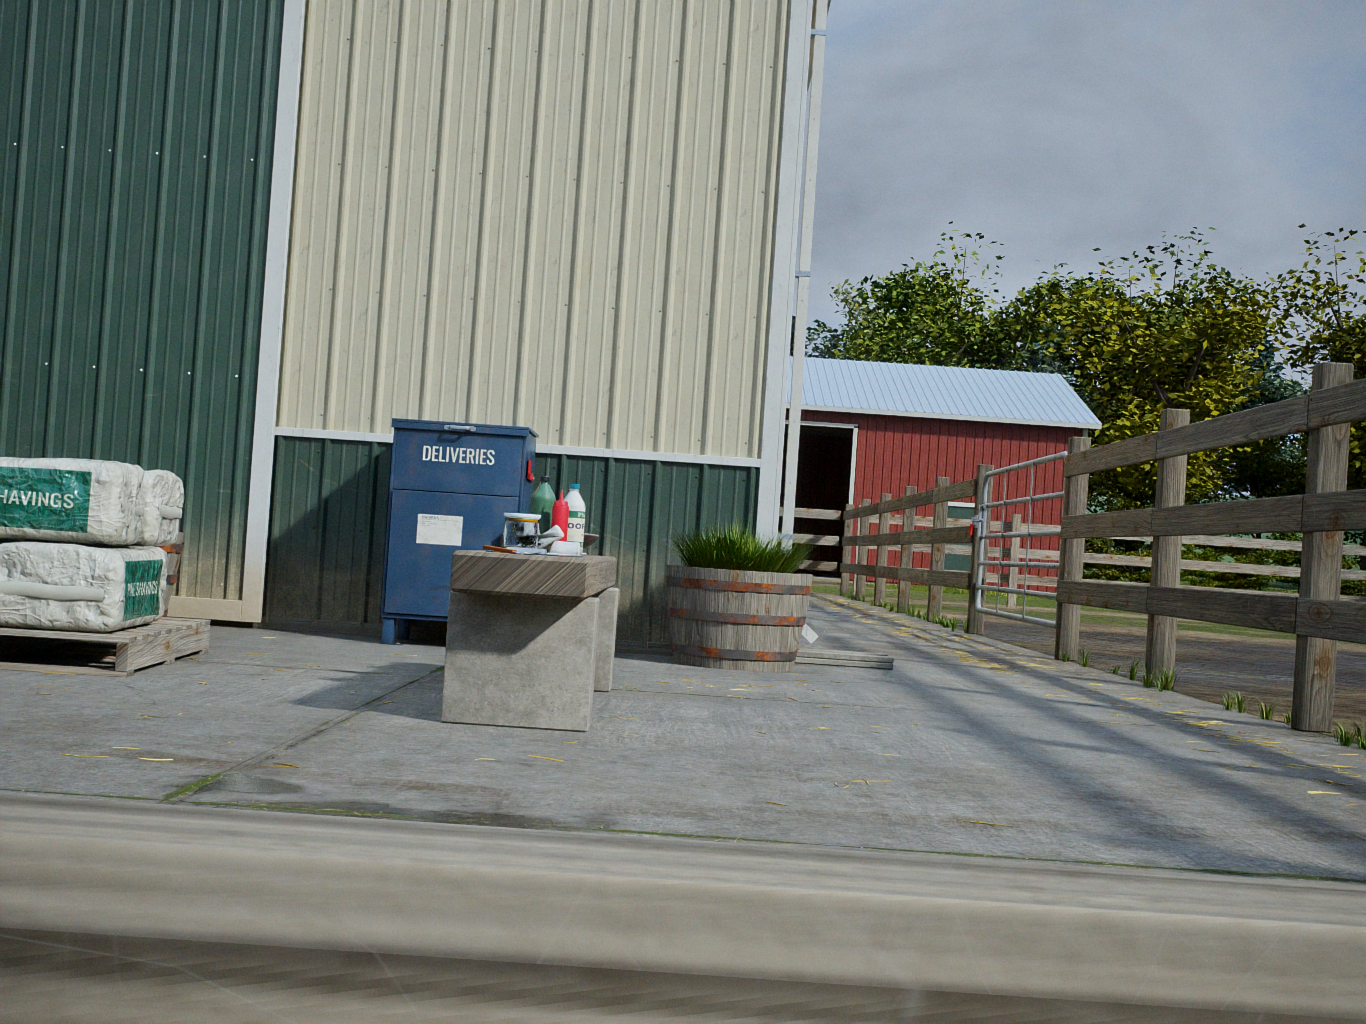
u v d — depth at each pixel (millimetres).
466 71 8232
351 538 8191
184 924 109
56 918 108
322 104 8231
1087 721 6026
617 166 8222
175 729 4070
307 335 8212
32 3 8157
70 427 8136
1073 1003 108
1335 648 6216
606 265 8212
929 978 108
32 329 8145
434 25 8234
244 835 118
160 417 8133
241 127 8159
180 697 4800
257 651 6700
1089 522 9605
